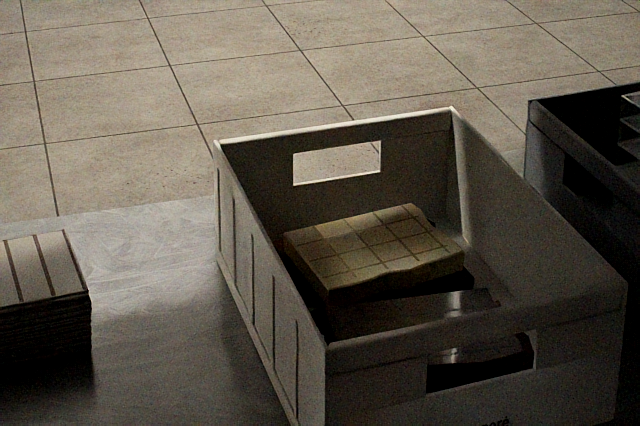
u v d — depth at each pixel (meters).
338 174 2.059
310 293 1.220
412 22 2.765
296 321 1.032
